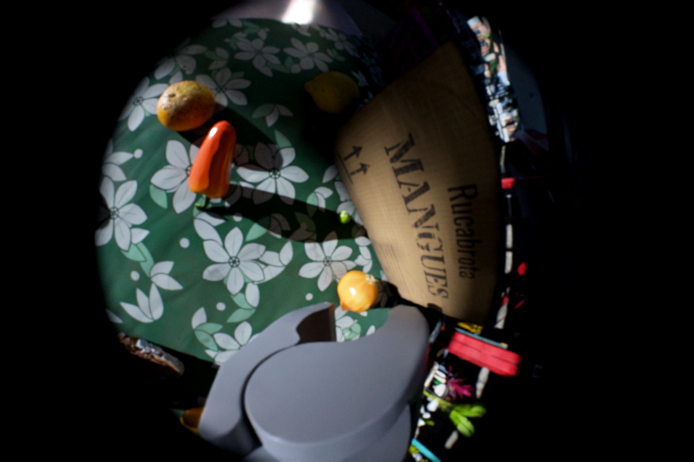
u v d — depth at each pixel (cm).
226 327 15.0
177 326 11.2
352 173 22.2
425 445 164.1
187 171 12.4
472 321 18.3
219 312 14.7
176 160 11.4
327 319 10.4
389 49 103.6
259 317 17.8
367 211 24.7
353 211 27.0
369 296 20.4
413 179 15.2
